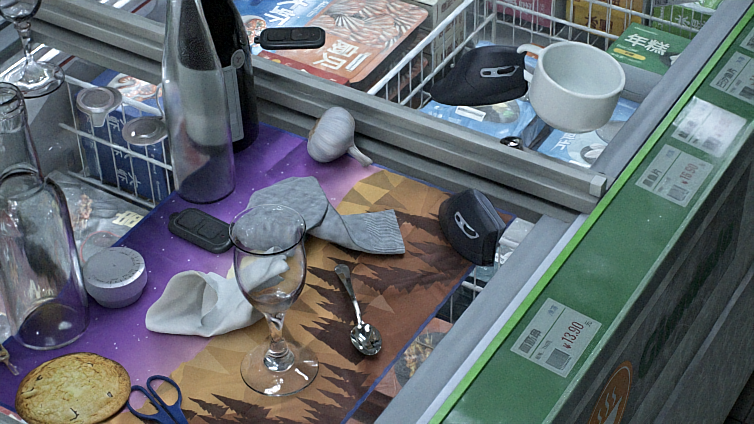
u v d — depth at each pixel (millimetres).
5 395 1347
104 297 1416
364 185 1572
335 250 1492
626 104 1960
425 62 2133
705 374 1986
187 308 1423
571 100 1537
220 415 1323
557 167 1518
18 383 1359
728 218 1788
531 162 1528
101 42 1795
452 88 1616
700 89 1648
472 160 1558
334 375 1358
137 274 1421
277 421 1316
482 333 1395
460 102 1619
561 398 1308
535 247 1487
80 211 1815
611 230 1469
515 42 2239
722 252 1820
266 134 1645
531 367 1329
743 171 1774
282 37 1733
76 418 1313
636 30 2030
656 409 1790
